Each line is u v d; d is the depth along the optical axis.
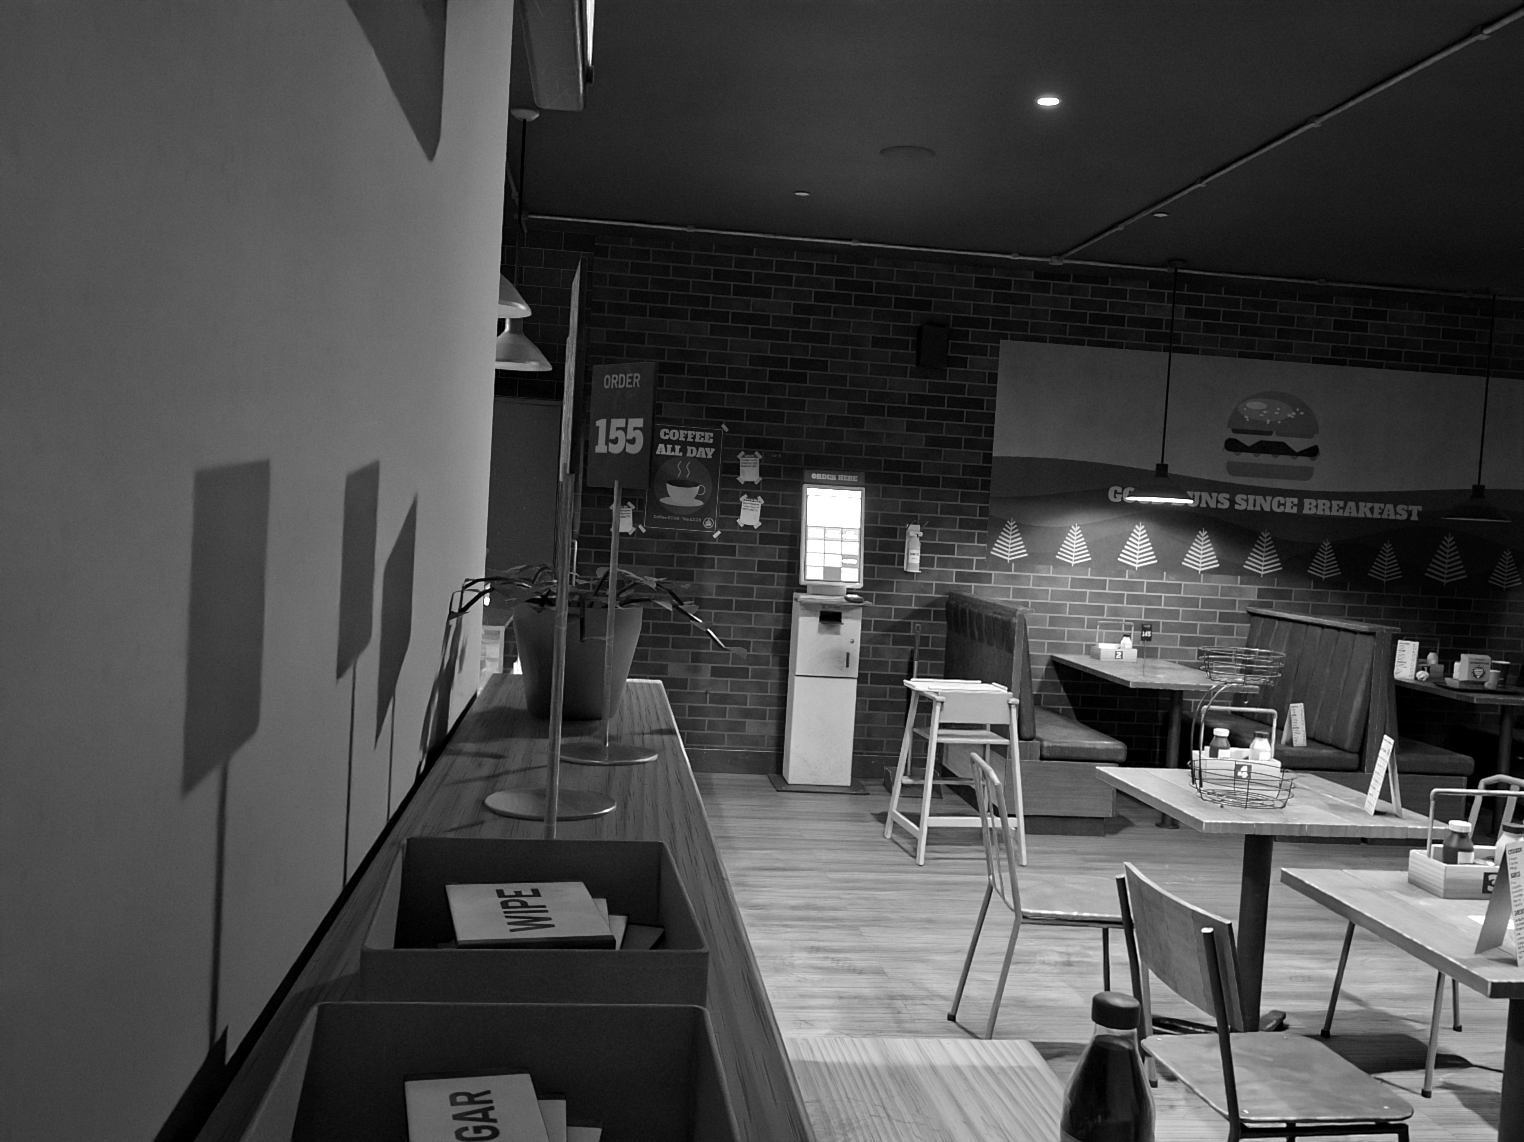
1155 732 7.762
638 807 0.776
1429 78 4.098
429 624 0.912
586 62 0.842
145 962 0.350
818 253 7.395
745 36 4.088
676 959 0.393
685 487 7.373
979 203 6.032
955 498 7.554
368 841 0.703
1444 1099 3.598
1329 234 6.228
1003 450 7.572
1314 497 7.803
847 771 7.238
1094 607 7.682
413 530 0.808
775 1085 0.411
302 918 0.545
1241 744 6.784
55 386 0.273
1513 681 8.009
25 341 0.258
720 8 3.872
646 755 0.921
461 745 0.935
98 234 0.291
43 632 0.274
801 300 7.397
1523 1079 2.622
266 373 0.441
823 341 7.423
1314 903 5.488
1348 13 3.636
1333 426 7.795
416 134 0.735
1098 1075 0.937
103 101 0.290
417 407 0.797
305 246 0.486
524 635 1.069
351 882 0.657
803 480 7.256
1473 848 2.779
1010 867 3.560
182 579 0.363
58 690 0.283
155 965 0.358
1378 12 3.617
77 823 0.298
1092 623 7.685
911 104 4.658
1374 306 7.789
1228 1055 2.348
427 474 0.859
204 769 0.394
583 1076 0.347
